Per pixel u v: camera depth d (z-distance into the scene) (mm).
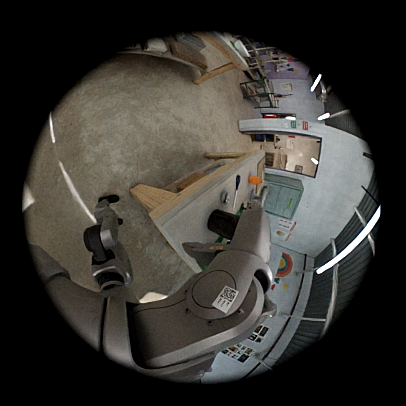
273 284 2166
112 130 469
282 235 2888
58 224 269
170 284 1615
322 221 1547
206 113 1129
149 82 417
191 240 294
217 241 445
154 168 913
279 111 2723
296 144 3260
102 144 458
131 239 898
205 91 922
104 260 198
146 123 662
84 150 355
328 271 1015
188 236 278
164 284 1478
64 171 264
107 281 155
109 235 227
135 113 537
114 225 280
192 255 140
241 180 481
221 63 713
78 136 262
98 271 155
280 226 2789
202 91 890
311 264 1980
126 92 351
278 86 1652
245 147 2547
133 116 540
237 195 486
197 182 391
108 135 464
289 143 3520
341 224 1017
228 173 406
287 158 3969
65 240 322
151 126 712
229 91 1281
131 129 590
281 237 2960
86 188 463
